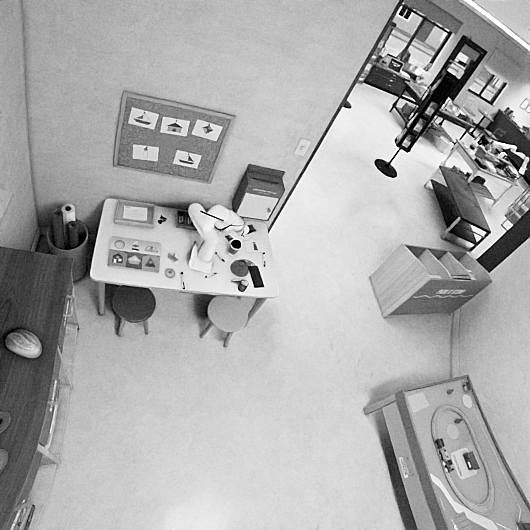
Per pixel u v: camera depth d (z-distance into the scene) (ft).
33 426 3.223
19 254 4.515
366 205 14.000
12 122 4.742
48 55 4.708
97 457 5.041
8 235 5.351
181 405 6.344
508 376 7.485
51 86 5.096
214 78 5.660
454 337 10.497
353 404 7.766
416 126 14.975
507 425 6.927
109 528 4.517
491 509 5.517
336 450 6.766
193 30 4.984
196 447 5.846
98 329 6.711
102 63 5.046
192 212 5.845
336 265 10.954
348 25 5.299
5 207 3.510
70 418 5.279
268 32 5.219
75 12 4.350
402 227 13.976
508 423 6.924
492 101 31.628
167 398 6.332
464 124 21.925
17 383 3.426
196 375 6.934
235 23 5.022
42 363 3.702
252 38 5.253
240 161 7.068
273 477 5.920
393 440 6.554
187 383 6.730
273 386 7.419
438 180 18.887
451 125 28.804
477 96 30.538
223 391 6.909
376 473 6.626
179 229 7.300
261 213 7.662
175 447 5.695
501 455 6.361
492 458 6.279
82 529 4.423
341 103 6.399
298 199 12.506
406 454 6.119
